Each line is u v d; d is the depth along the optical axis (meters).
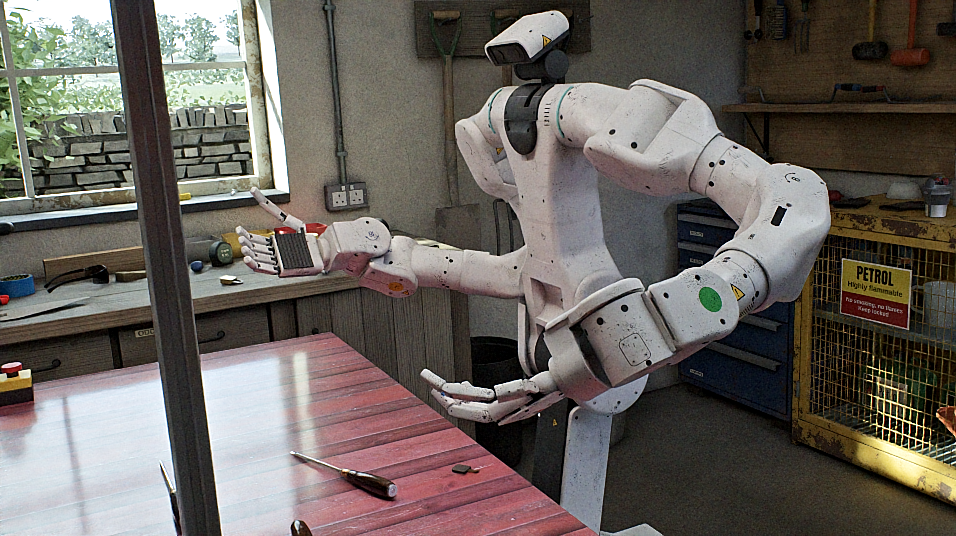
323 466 1.481
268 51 3.037
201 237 2.923
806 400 3.289
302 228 1.636
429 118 3.278
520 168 1.532
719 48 3.884
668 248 3.933
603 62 3.605
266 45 3.047
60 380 2.041
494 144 1.648
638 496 3.021
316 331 2.523
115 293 2.450
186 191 3.098
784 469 3.165
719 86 3.919
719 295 0.946
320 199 3.129
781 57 3.736
